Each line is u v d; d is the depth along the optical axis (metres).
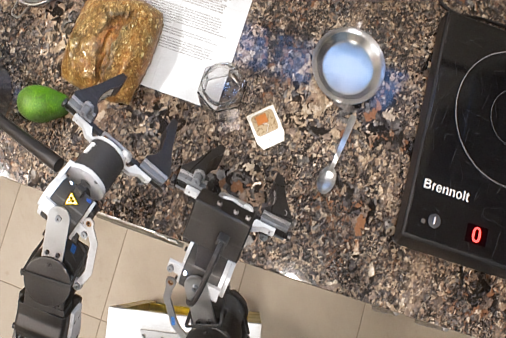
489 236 0.790
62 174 0.677
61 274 0.656
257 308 1.692
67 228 0.645
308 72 0.899
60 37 0.913
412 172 0.824
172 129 0.783
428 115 0.827
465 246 0.788
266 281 1.706
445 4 0.920
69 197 0.654
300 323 1.684
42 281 0.658
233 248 0.577
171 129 0.782
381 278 0.842
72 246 0.707
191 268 0.624
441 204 0.798
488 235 0.790
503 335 0.824
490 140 0.815
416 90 0.893
